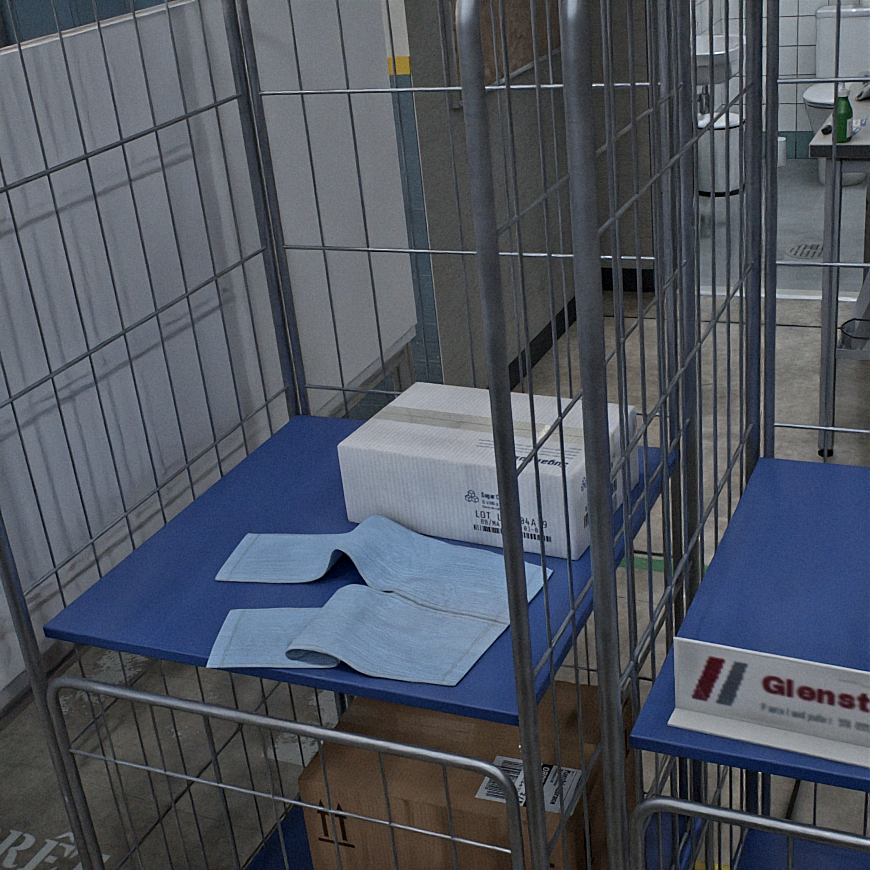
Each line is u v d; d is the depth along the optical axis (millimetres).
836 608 1572
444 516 1804
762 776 2211
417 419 1895
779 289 5259
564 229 4967
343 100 2504
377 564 1737
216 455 2197
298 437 2184
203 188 2097
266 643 1622
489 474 1737
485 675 1521
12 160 1694
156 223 1989
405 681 1526
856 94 4005
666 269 1890
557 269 4936
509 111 1212
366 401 4217
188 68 2032
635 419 1864
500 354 1228
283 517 1930
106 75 1853
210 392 2164
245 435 2277
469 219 4134
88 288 1855
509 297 4510
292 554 1818
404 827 1561
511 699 1474
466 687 1503
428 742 2085
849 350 3741
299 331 2421
